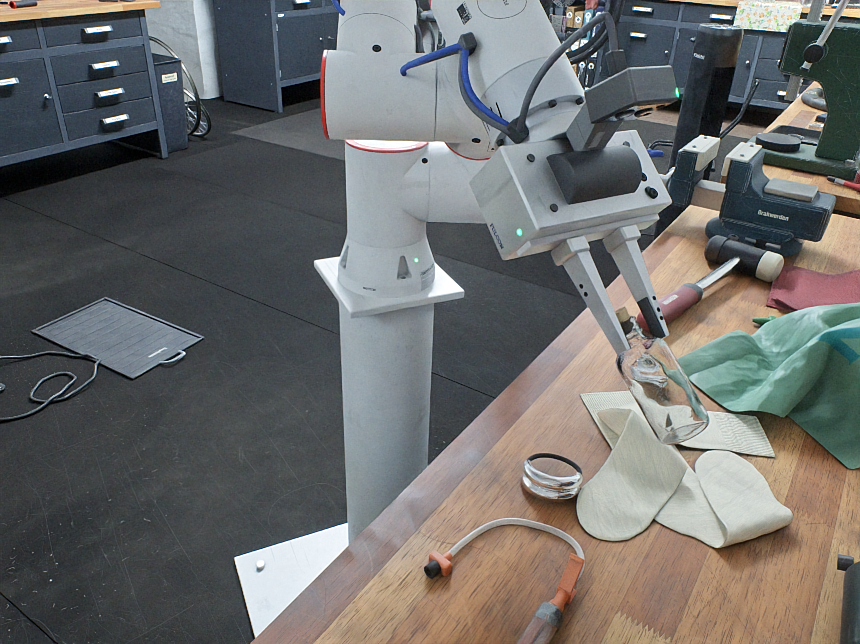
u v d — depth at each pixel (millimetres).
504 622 511
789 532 597
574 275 500
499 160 480
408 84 613
